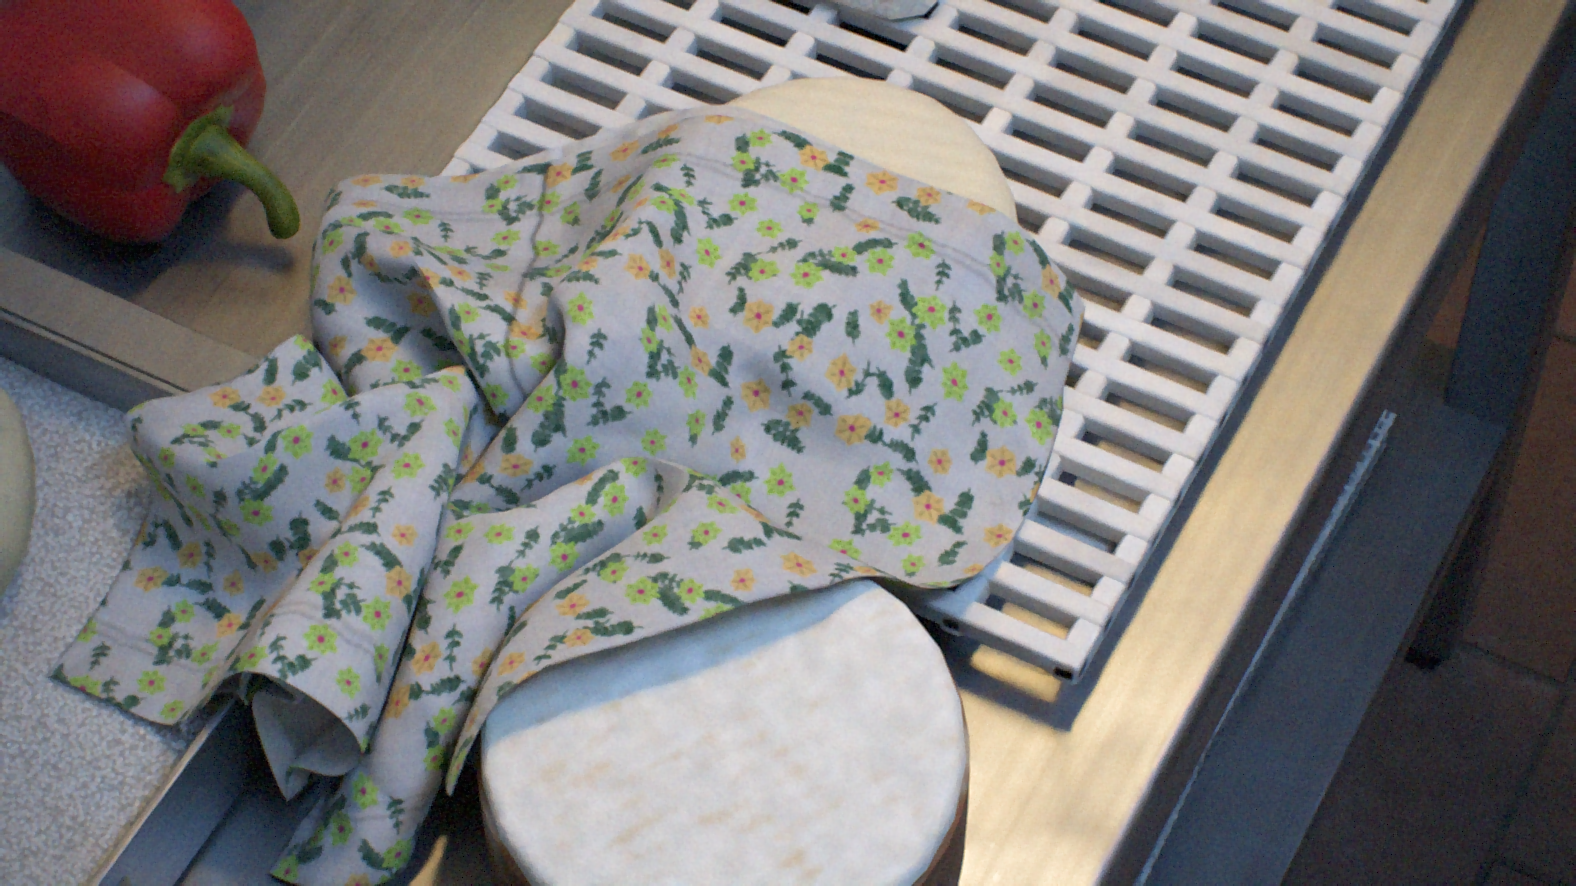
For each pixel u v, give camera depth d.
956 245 0.920
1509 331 1.656
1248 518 0.934
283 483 0.871
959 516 0.904
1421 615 1.660
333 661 0.831
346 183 0.975
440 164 1.014
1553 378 2.033
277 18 1.051
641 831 0.815
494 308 0.908
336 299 0.931
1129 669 0.904
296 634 0.831
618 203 0.941
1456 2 1.024
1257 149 0.986
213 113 0.968
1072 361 0.940
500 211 0.960
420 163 1.014
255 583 0.892
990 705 0.898
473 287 0.913
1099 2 1.052
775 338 0.907
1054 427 0.922
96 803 0.862
